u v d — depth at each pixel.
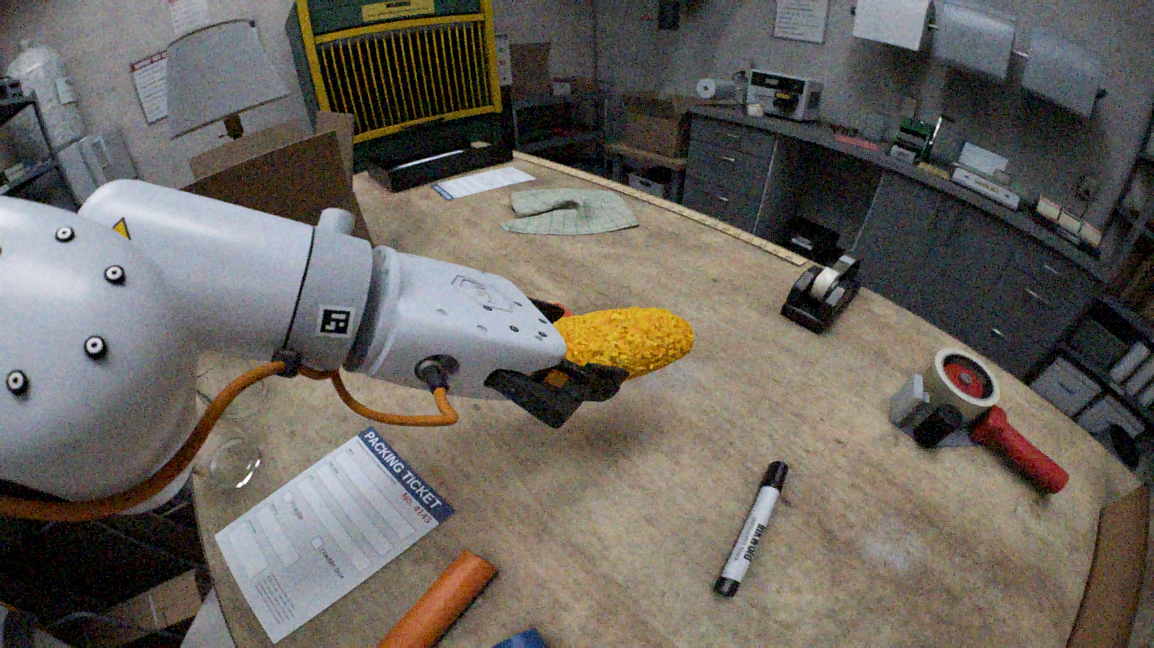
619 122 2.999
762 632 0.219
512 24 2.165
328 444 0.353
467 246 0.644
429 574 0.262
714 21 1.855
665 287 0.543
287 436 0.357
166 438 0.065
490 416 0.384
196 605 0.491
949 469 0.303
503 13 2.067
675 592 0.252
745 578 0.255
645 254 0.611
